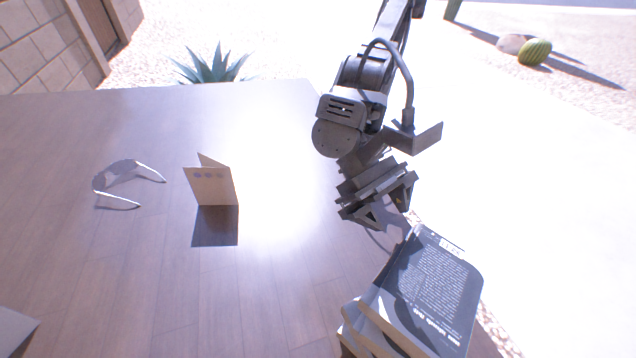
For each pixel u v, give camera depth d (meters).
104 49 2.903
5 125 0.822
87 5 2.699
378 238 0.613
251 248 0.566
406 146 0.228
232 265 0.533
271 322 0.459
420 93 2.975
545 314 1.180
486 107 2.832
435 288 0.316
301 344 0.438
